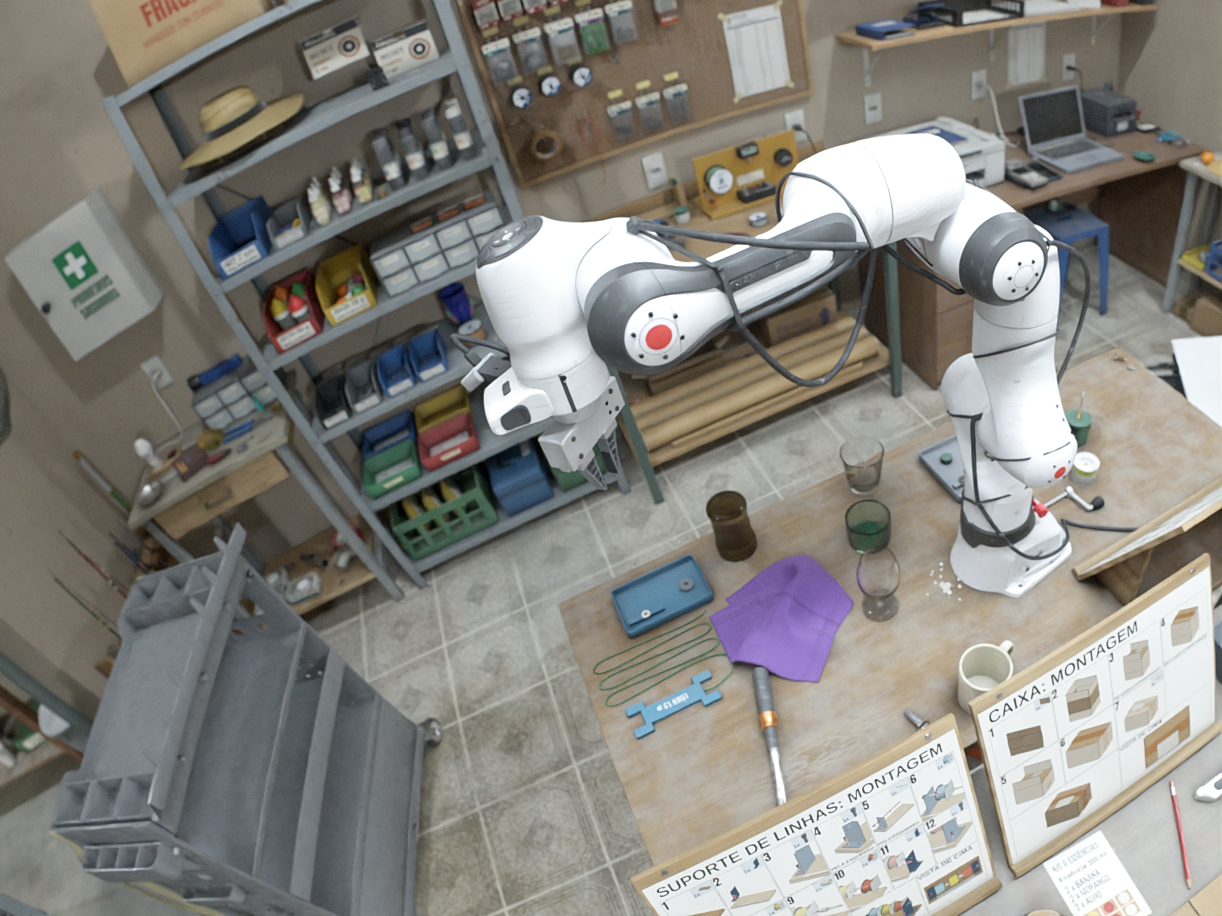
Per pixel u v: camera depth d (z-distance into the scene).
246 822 1.260
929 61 2.512
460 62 1.551
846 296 3.128
